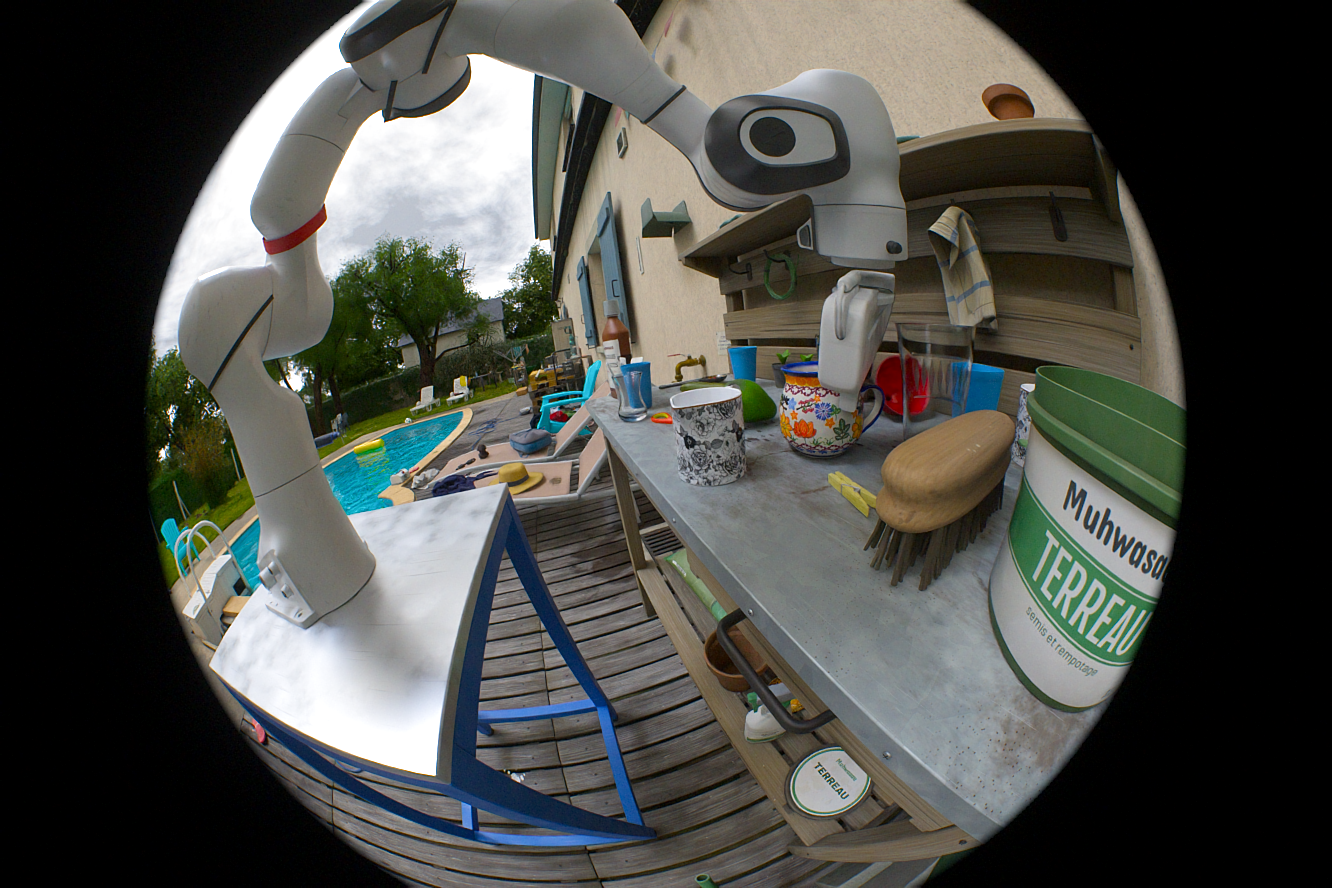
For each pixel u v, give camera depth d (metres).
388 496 2.456
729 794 0.419
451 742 0.100
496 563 0.331
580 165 2.439
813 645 0.129
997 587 0.094
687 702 0.748
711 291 1.160
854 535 0.205
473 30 0.074
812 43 0.298
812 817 0.209
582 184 2.836
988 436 0.134
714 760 0.532
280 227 0.092
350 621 0.165
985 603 0.102
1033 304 0.196
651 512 1.897
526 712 0.602
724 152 0.165
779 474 0.321
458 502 0.418
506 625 1.084
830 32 0.235
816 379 0.299
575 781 0.473
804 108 0.127
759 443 0.413
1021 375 0.244
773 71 0.453
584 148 2.136
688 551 0.386
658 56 0.825
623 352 0.804
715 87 0.669
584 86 0.172
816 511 0.246
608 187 2.063
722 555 0.216
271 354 0.149
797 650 0.132
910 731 0.063
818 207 0.207
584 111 1.598
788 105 0.128
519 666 0.883
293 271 0.138
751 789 0.422
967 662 0.078
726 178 0.184
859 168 0.156
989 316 0.229
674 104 0.208
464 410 7.736
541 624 1.099
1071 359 0.156
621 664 0.906
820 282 0.671
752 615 0.174
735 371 0.775
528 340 17.242
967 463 0.120
